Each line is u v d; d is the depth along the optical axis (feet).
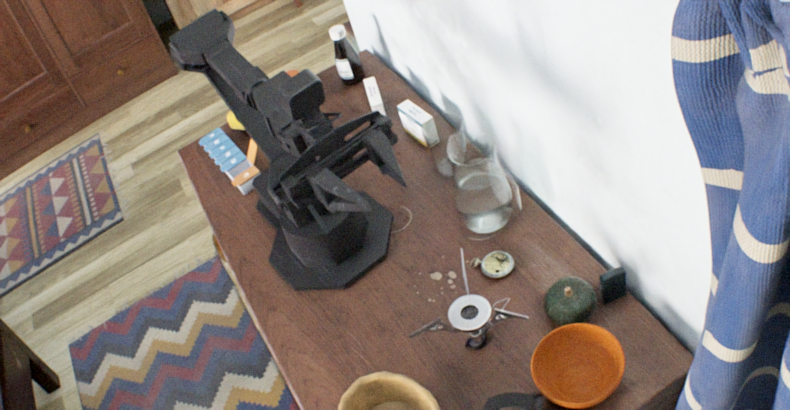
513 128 3.622
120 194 9.535
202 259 8.221
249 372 6.918
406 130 4.388
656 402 2.893
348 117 4.650
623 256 3.205
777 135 1.462
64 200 9.795
